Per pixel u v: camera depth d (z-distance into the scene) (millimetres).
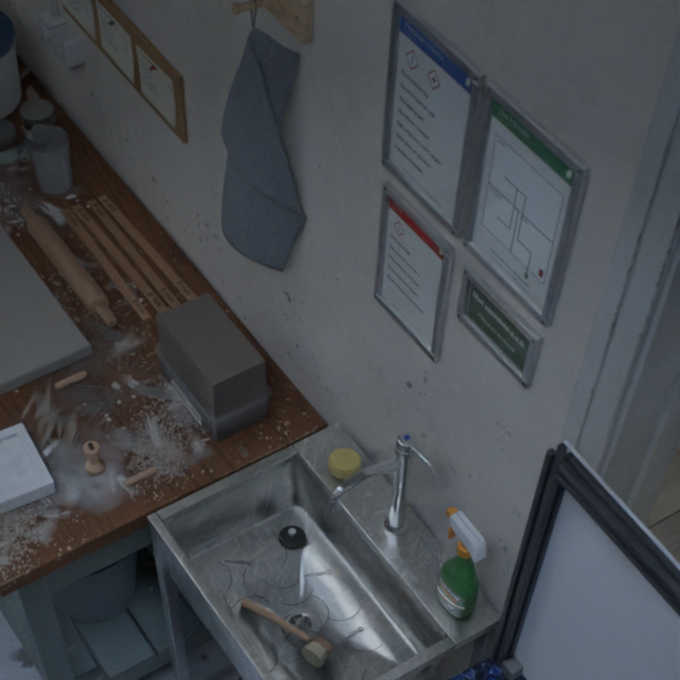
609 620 1852
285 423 2582
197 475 2508
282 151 2120
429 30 1650
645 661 1816
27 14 2986
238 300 2700
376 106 1867
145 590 3079
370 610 2498
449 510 2142
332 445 2492
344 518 2450
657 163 1392
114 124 2837
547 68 1504
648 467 1847
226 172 2215
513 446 1995
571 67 1467
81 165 2968
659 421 1768
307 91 2021
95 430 2560
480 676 2198
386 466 2196
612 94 1430
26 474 2467
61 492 2478
